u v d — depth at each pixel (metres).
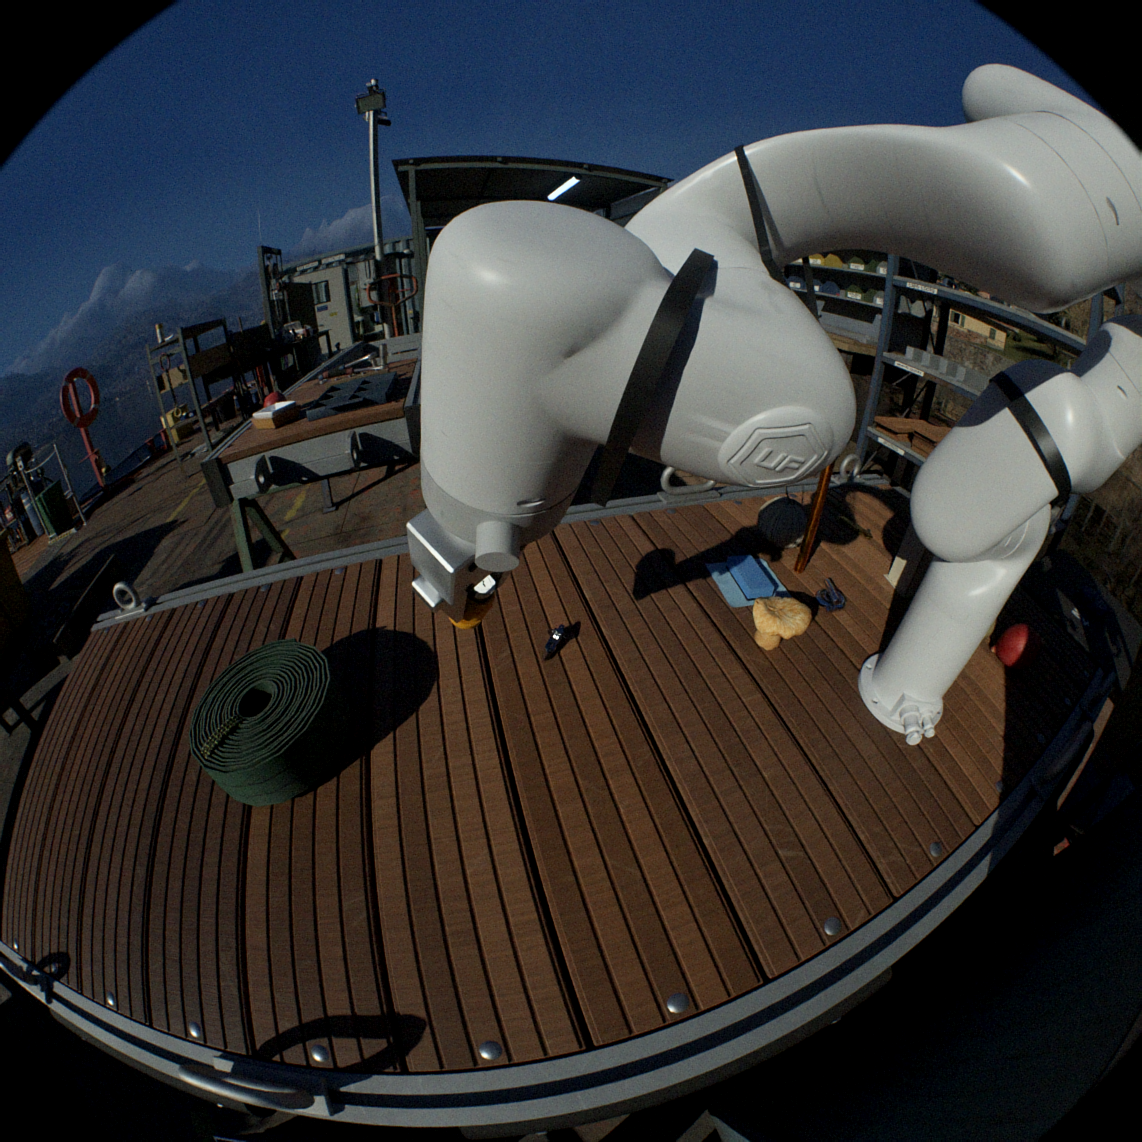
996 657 0.475
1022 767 0.332
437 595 0.255
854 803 0.352
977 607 0.304
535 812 0.372
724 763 0.405
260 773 0.321
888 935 0.249
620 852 0.341
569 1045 0.210
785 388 0.113
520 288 0.090
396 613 0.589
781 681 0.481
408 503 2.151
